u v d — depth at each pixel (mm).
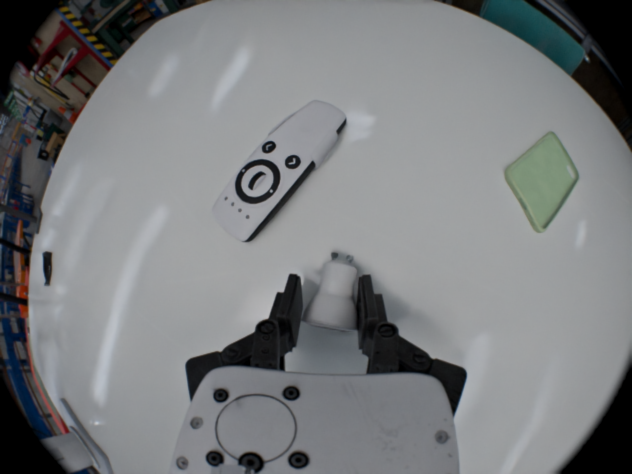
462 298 146
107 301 195
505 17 191
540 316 127
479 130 170
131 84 292
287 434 52
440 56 195
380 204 171
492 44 192
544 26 130
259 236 180
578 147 142
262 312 167
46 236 267
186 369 88
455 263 153
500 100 172
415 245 160
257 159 170
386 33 213
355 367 149
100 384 176
